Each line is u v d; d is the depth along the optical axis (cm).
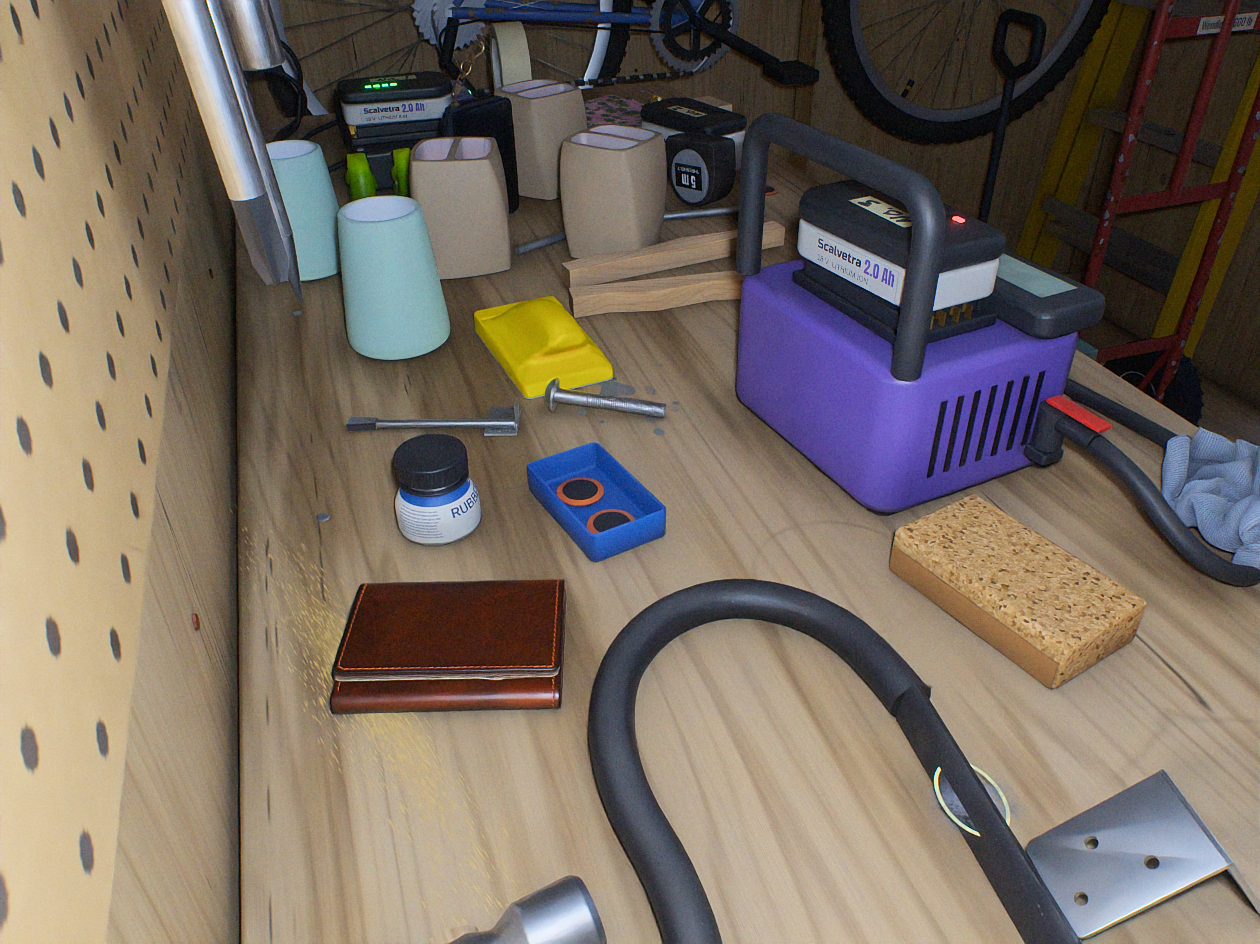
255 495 60.9
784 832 40.5
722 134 103.9
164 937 29.3
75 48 28.0
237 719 48.3
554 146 101.3
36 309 19.4
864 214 55.5
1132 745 43.9
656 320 80.2
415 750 44.4
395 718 45.9
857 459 56.4
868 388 53.6
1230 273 239.1
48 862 14.5
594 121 123.9
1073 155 250.5
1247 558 51.1
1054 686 46.3
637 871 38.0
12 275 18.3
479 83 204.3
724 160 97.0
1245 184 208.9
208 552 49.7
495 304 83.2
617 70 176.3
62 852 15.1
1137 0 223.0
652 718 45.7
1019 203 265.3
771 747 44.2
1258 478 54.2
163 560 39.3
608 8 170.9
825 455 59.3
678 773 43.1
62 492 18.7
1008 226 268.4
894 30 227.1
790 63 176.1
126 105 34.6
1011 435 57.6
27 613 15.6
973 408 54.7
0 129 19.4
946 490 57.6
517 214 101.1
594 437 65.7
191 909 32.9
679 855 37.5
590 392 70.7
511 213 101.3
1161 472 61.3
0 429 16.1
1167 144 223.1
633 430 66.4
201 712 40.5
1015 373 54.9
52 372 19.6
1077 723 45.0
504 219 85.7
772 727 45.1
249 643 50.2
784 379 61.2
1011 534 51.8
